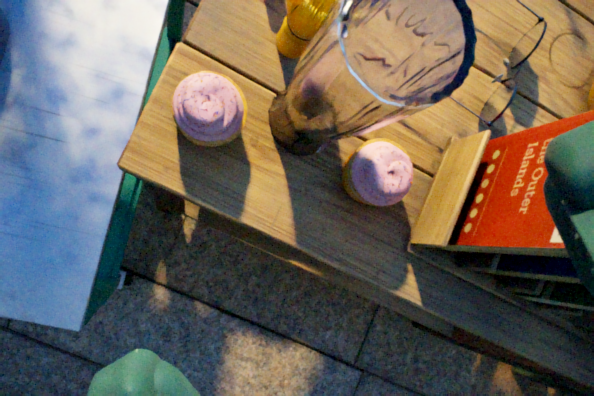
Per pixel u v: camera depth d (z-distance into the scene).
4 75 0.540
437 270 0.480
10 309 0.531
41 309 0.538
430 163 0.484
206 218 1.002
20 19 0.546
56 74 0.553
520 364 0.906
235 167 0.436
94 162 0.558
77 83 0.558
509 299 0.489
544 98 0.520
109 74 0.567
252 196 0.438
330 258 0.454
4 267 0.531
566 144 0.075
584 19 0.539
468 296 0.487
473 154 0.431
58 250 0.545
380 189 0.412
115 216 0.922
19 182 0.539
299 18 0.393
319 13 0.344
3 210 0.533
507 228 0.378
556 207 0.078
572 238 0.076
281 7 0.453
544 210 0.349
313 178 0.453
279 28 0.452
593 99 0.513
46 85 0.550
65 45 0.557
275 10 0.451
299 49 0.431
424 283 0.476
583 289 0.415
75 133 0.555
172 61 0.427
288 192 0.447
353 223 0.461
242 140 0.438
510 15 0.514
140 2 0.579
